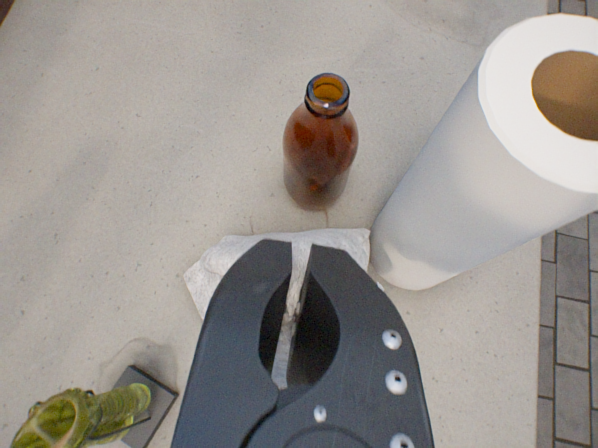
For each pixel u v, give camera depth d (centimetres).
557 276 124.7
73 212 37.1
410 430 10.0
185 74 42.1
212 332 11.4
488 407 33.2
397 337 12.2
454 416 32.9
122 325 34.2
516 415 33.1
